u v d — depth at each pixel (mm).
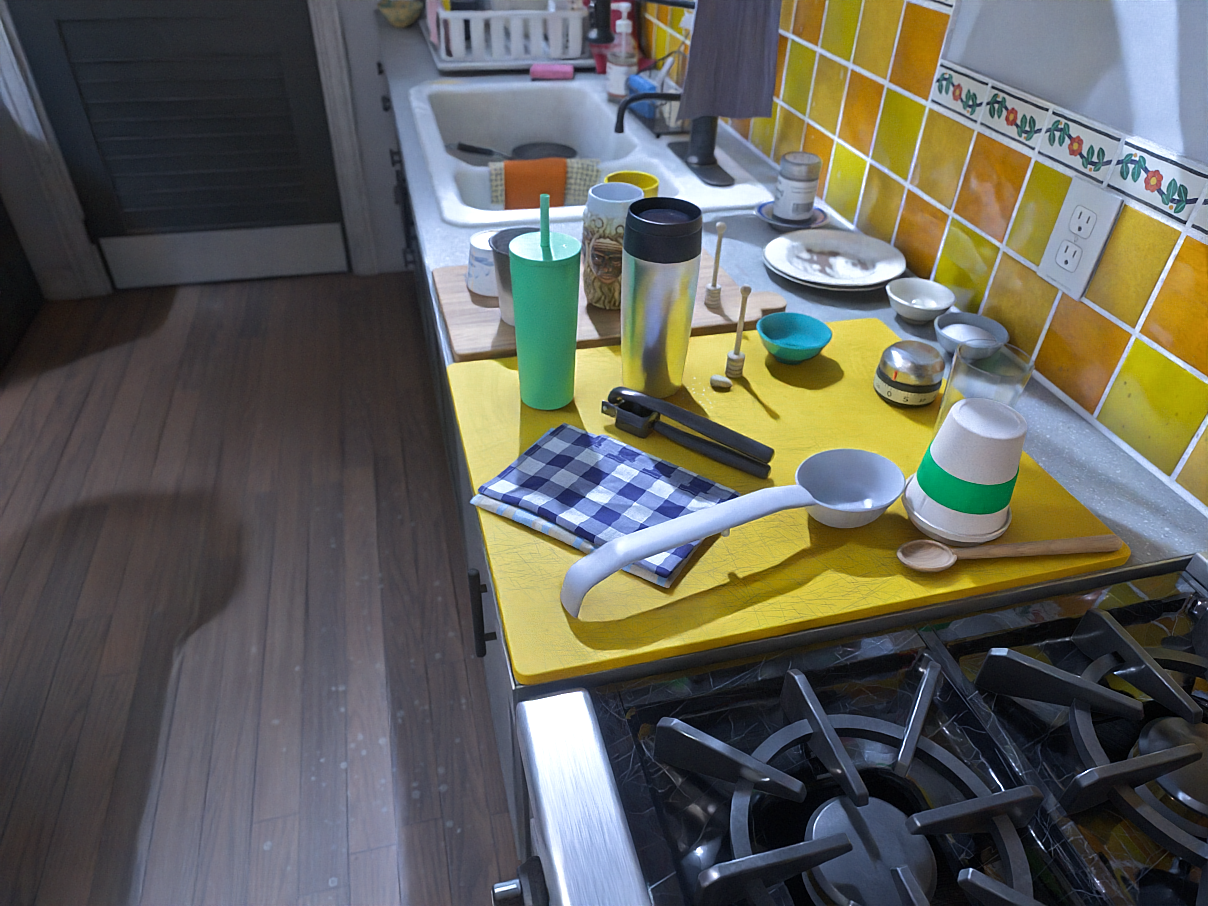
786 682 619
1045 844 551
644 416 849
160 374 2598
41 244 2853
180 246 2974
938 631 676
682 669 638
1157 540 762
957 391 931
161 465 2241
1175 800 576
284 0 2604
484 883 1391
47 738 1578
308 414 2453
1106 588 722
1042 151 932
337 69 2747
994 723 608
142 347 2723
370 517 2104
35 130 2633
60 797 1486
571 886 497
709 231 1308
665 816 560
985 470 677
